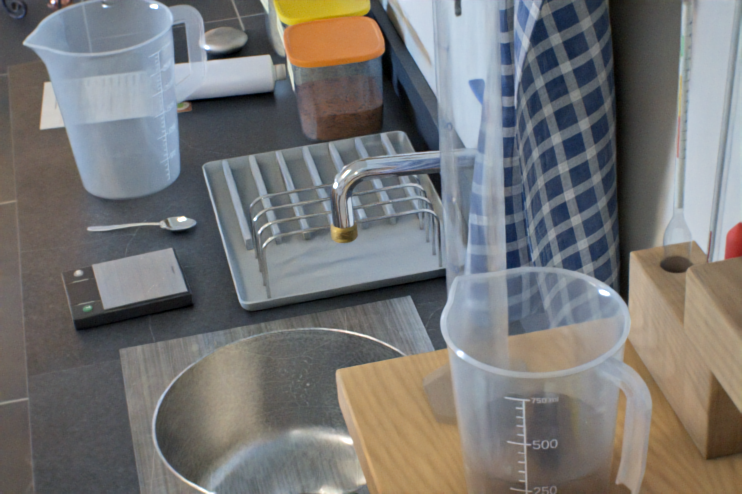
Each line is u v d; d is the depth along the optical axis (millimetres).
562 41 1188
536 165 1229
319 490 1696
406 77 2069
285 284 1774
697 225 1159
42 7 4683
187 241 1873
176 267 1787
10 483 2833
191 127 2121
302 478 1714
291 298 1734
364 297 1747
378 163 1443
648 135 1230
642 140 1246
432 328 1688
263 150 2053
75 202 1969
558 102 1217
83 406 1612
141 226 1909
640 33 1205
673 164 1186
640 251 1057
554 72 1202
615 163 1287
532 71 1189
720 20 1047
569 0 1169
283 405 1742
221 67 2160
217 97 2193
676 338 996
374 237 1847
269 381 1724
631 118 1263
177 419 1647
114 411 1601
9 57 4395
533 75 1192
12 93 2247
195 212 1929
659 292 1015
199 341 1693
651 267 1040
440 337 1673
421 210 1732
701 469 978
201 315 1738
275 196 1785
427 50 2002
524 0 1105
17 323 3267
